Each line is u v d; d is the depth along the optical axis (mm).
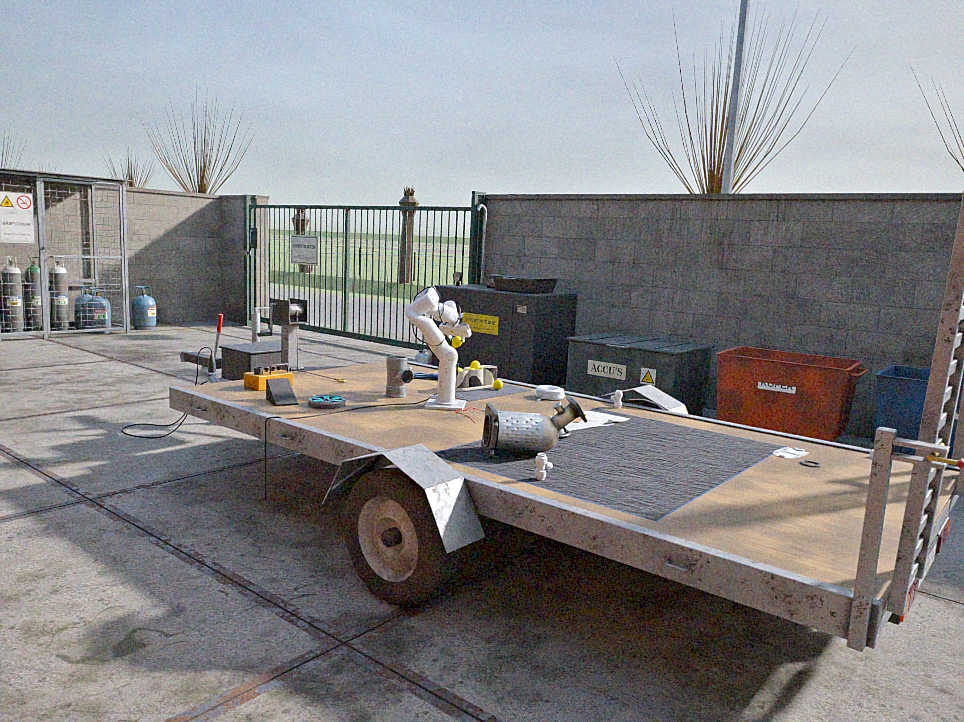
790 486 2917
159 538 3391
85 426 5198
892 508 2715
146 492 3966
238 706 2218
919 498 1879
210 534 3460
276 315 4782
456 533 2650
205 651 2498
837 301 6054
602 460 3144
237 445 4919
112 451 4654
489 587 3066
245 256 10925
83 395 6133
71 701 2202
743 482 2939
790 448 3492
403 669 2451
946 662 2660
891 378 4842
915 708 2375
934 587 3276
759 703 2361
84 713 2151
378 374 4879
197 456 4638
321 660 2479
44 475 4152
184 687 2297
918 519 1885
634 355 5978
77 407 5723
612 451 3293
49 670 2349
